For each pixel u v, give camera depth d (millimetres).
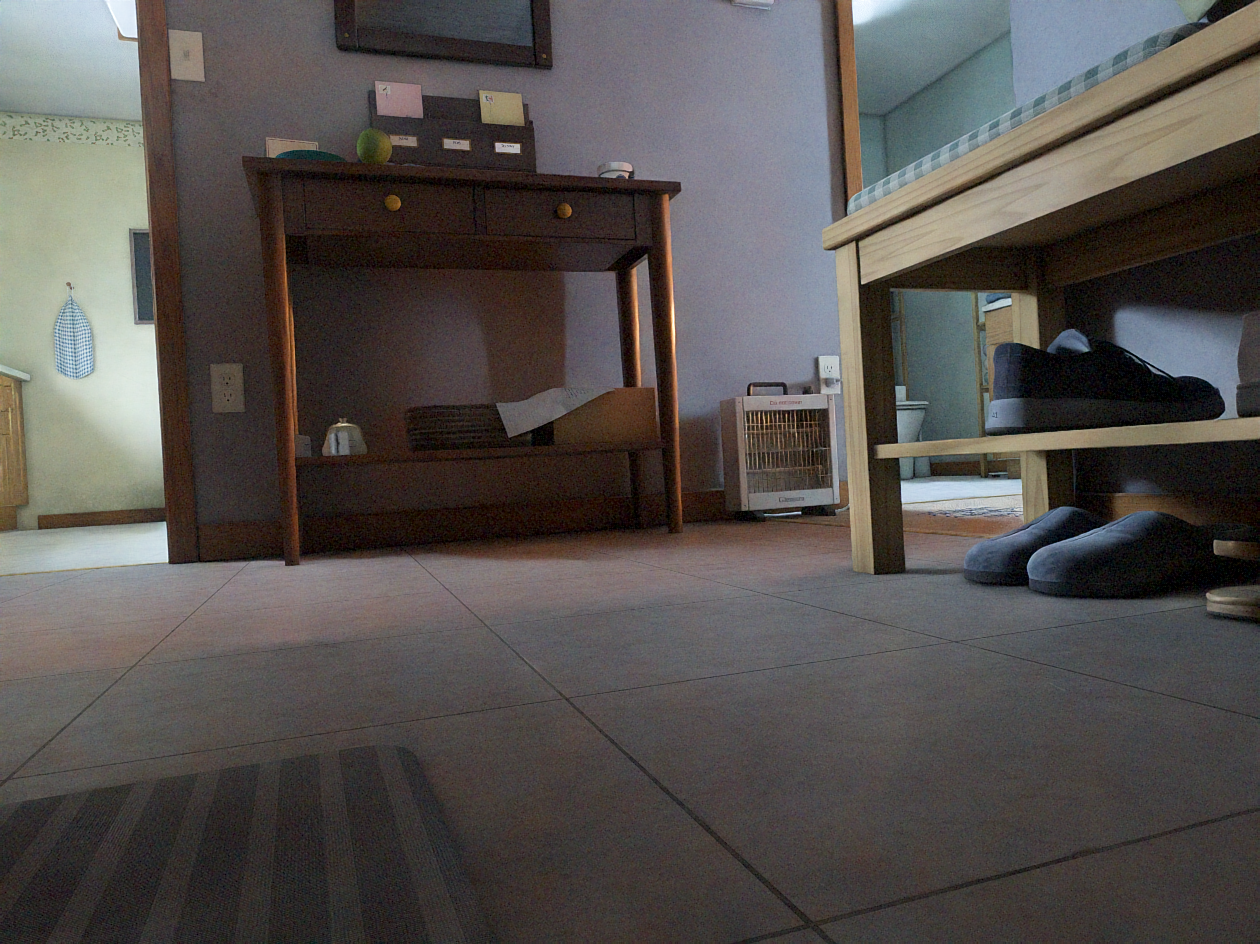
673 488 2036
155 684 724
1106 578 870
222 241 2025
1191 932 275
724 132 2455
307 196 1778
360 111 2131
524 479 2252
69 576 1808
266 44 2063
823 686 597
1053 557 892
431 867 334
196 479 2000
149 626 1049
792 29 2532
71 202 5151
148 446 5265
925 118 5450
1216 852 327
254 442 2042
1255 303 1018
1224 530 978
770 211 2499
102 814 411
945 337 5387
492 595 1150
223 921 302
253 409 2042
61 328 5100
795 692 585
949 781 412
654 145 2384
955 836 353
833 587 1048
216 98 2026
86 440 5158
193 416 2000
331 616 1046
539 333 2270
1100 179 777
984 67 4948
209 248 2016
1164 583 882
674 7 2410
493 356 2230
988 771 422
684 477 2399
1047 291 1235
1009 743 460
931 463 5561
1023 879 315
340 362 2107
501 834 381
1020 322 1260
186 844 370
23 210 5070
